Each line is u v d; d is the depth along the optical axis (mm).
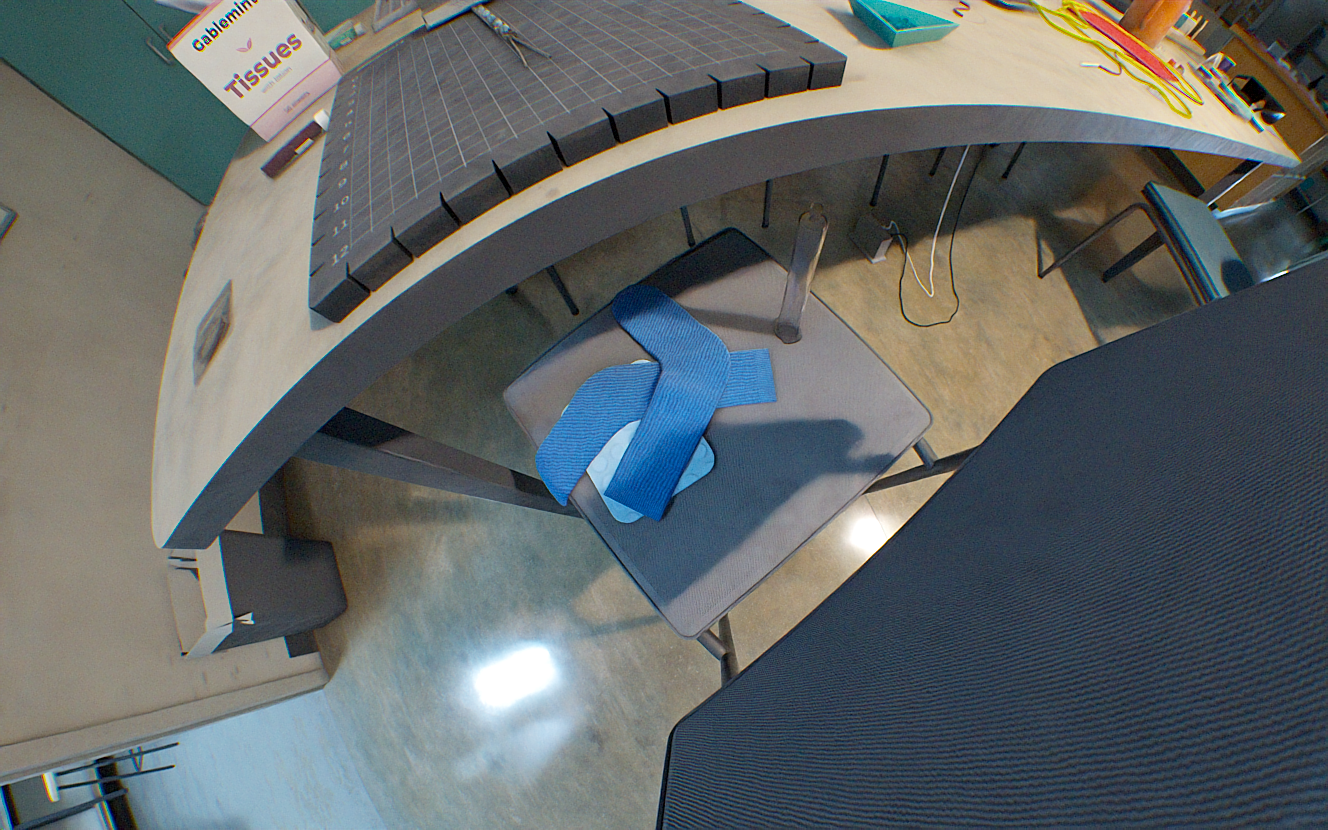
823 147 129
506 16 120
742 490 367
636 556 359
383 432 246
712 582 356
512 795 742
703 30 108
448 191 93
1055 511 107
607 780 754
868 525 831
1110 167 1065
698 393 363
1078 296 931
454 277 111
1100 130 143
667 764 155
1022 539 111
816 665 146
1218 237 460
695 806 113
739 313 393
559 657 792
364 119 107
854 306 904
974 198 977
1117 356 143
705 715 173
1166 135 149
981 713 73
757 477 369
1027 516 119
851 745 95
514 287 891
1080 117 131
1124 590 65
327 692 762
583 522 832
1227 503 51
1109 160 1075
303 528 827
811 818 80
